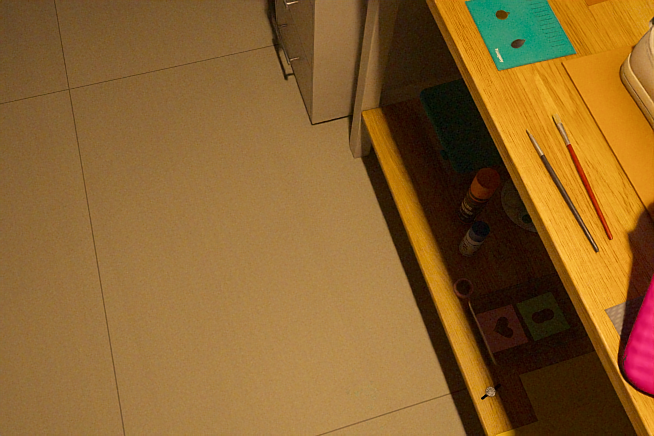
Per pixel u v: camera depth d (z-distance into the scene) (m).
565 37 0.870
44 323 1.582
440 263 1.418
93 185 1.753
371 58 1.400
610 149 0.796
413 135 1.563
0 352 1.548
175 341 1.573
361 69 1.484
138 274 1.645
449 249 1.433
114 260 1.660
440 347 1.587
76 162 1.783
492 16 0.882
